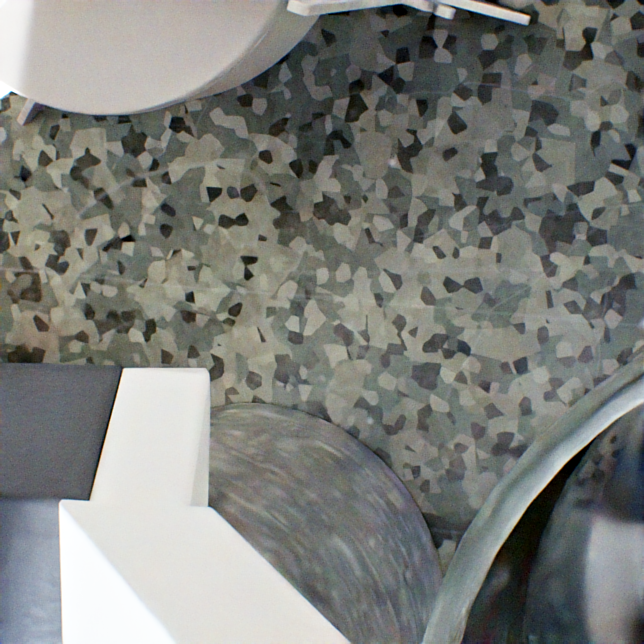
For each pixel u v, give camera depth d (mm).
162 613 73
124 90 242
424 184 281
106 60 242
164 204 299
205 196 296
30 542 84
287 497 253
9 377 93
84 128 301
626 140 268
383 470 290
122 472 85
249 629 72
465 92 275
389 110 281
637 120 267
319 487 264
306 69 284
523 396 283
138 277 304
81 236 306
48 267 310
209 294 299
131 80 241
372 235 286
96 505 82
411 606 269
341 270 290
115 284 306
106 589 78
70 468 85
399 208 284
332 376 295
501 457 287
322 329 293
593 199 272
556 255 276
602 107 268
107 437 88
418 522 289
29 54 246
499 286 280
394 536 274
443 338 286
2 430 88
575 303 277
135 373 94
